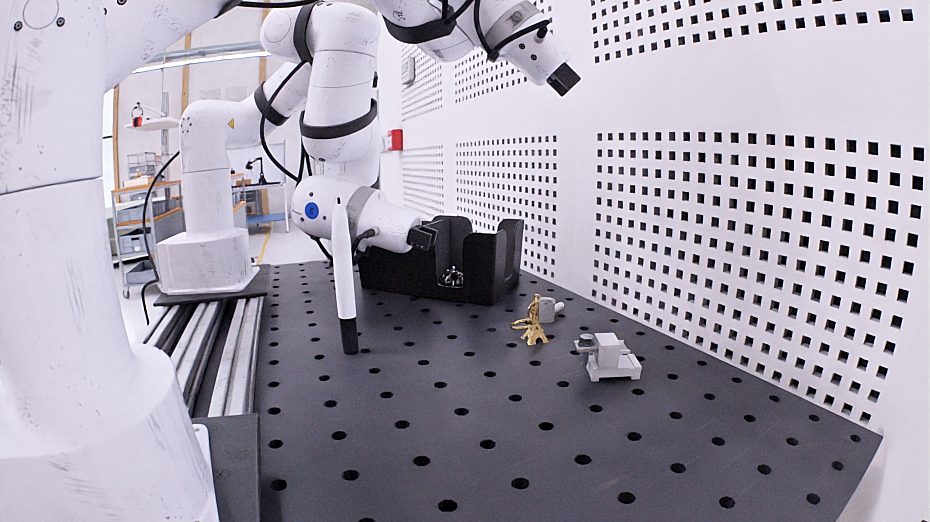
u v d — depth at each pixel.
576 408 0.339
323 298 0.640
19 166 0.092
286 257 5.047
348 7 0.436
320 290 0.680
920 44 0.155
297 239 6.237
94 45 0.114
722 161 0.412
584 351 0.380
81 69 0.110
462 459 0.281
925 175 0.181
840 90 0.251
